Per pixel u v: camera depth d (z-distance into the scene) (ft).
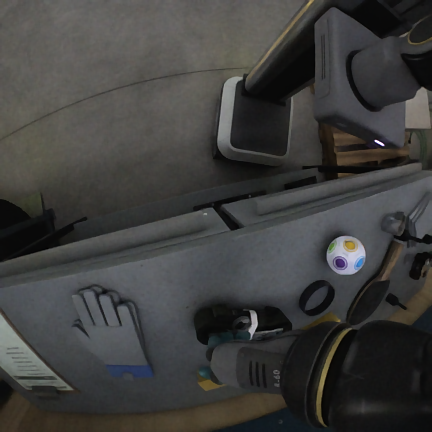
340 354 0.217
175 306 0.895
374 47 0.649
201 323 0.820
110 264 0.809
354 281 1.147
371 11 0.655
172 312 0.901
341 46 0.816
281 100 2.676
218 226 1.054
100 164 3.197
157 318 0.895
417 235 1.131
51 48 2.266
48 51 2.267
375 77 0.723
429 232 1.334
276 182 3.353
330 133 3.558
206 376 0.493
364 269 1.143
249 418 1.076
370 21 0.738
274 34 3.107
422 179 1.105
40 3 1.811
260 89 2.419
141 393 1.057
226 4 2.735
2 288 0.672
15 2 1.607
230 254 0.879
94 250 0.947
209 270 0.879
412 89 0.643
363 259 0.802
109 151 3.176
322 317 1.154
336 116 0.984
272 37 3.123
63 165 3.021
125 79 2.875
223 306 0.884
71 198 3.213
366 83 0.801
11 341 0.736
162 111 3.194
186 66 3.037
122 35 2.576
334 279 1.084
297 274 0.997
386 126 1.022
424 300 1.503
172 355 0.986
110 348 0.833
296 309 1.076
